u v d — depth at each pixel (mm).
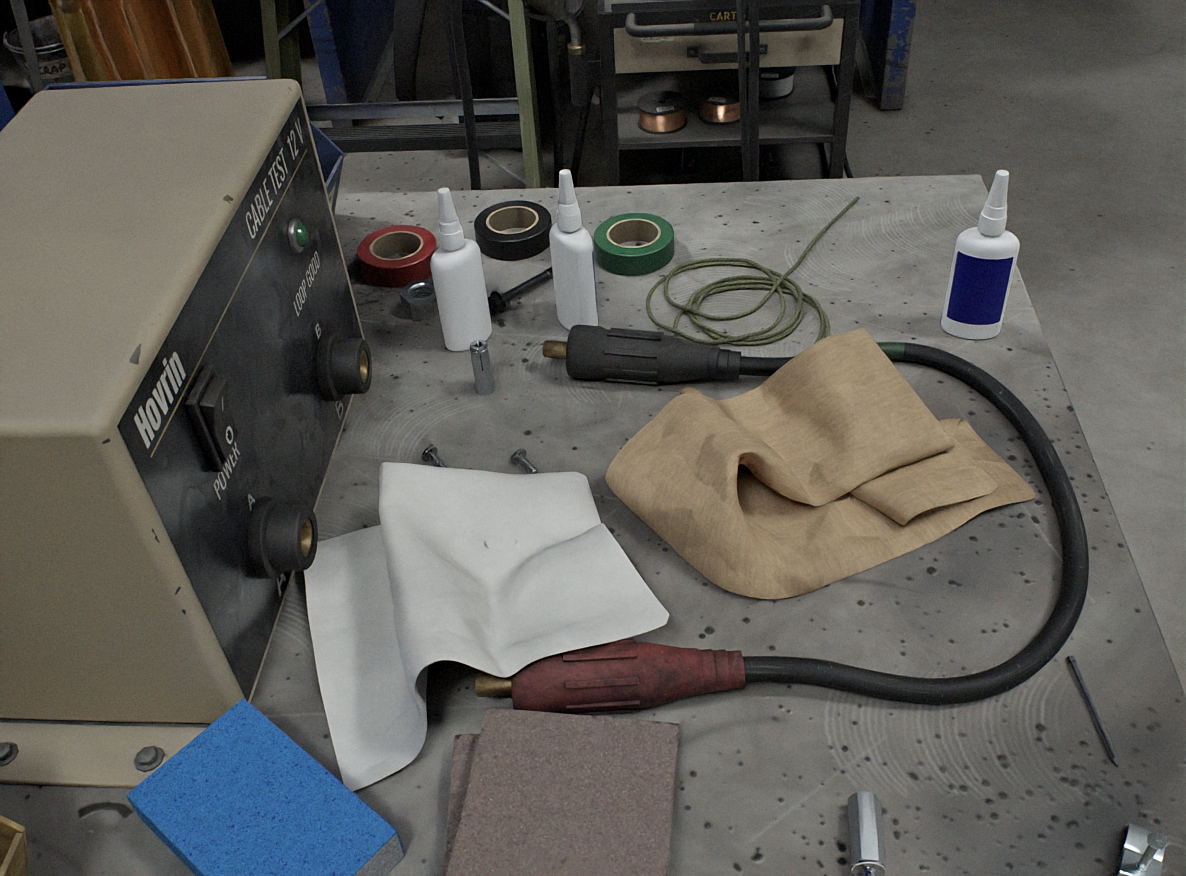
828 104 2229
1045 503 661
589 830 501
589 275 784
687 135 2178
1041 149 2699
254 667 591
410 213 963
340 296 742
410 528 620
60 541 486
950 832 514
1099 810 516
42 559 496
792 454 676
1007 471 677
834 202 926
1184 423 1962
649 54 2026
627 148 2158
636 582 600
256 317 597
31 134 638
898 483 656
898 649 591
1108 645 583
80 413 444
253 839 507
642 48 2019
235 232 570
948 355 748
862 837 501
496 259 900
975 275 744
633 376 757
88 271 522
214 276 544
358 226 953
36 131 640
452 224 750
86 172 597
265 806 519
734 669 561
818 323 806
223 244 555
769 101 2258
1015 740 546
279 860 499
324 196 712
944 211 904
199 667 545
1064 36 3162
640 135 2192
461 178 2801
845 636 600
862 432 656
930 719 559
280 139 635
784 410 688
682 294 846
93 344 478
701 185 963
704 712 571
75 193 580
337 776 559
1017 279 828
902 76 2831
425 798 546
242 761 537
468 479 671
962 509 651
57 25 3231
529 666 555
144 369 474
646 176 2436
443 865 520
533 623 588
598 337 755
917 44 3185
